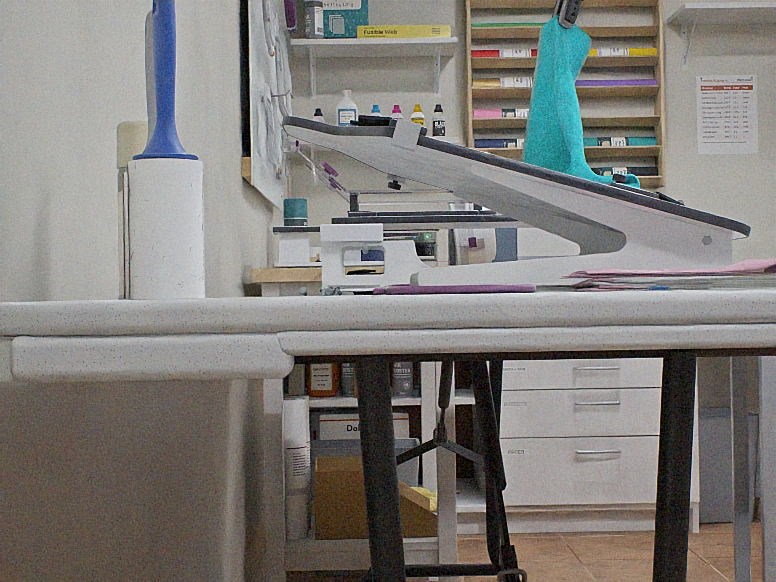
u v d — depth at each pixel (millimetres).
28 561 1001
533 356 938
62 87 1138
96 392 1257
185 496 1836
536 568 3382
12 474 961
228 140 2474
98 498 1258
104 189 1311
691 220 1455
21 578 980
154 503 1577
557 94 1541
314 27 4272
